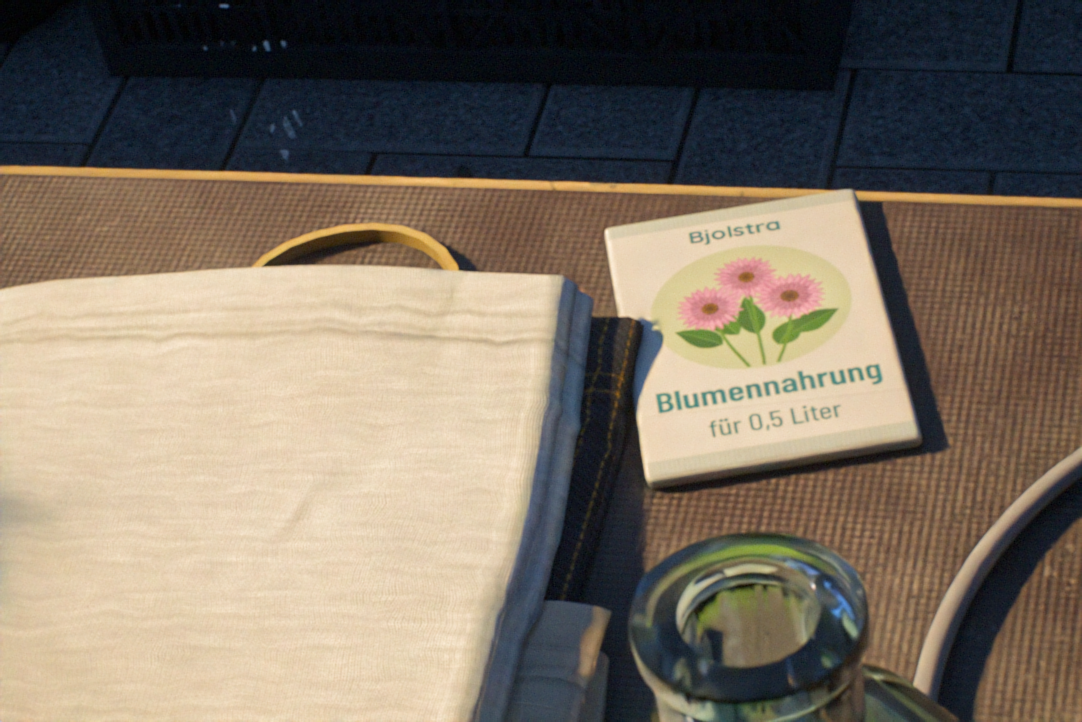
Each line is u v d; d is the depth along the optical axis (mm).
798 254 608
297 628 528
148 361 598
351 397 580
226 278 609
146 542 551
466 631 523
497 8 2042
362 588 534
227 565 543
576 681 527
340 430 575
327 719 511
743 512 562
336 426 576
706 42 2029
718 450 570
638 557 558
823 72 2019
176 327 603
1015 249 605
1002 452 564
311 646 524
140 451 578
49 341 609
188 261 641
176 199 658
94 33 2215
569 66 2065
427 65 2093
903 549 549
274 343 593
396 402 578
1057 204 616
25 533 558
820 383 579
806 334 590
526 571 544
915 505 557
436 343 587
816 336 589
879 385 576
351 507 556
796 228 614
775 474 568
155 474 572
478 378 580
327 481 564
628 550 560
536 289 594
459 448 567
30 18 2218
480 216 638
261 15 2090
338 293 599
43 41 2217
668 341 594
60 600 542
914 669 528
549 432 569
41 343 609
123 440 582
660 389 585
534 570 544
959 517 553
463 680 514
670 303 603
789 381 581
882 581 544
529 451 564
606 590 553
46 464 578
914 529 553
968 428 570
